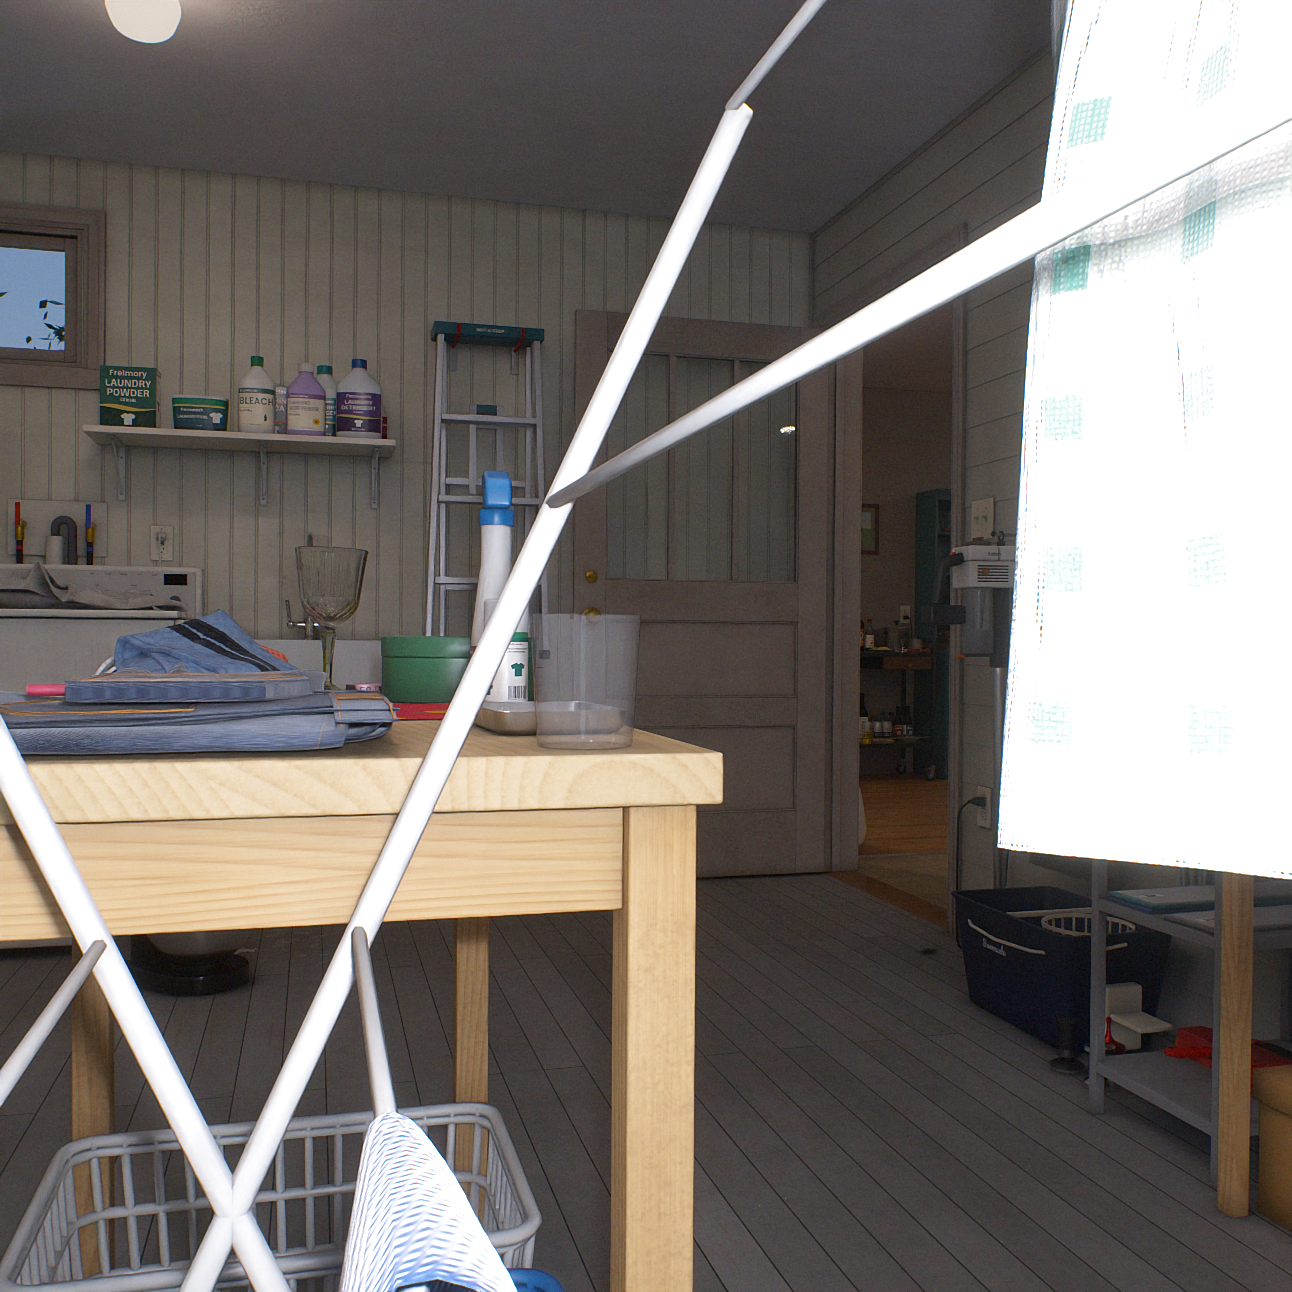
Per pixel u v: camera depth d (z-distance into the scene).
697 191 0.607
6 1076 0.370
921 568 7.969
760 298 4.631
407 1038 2.642
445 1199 0.283
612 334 4.306
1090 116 0.274
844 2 2.988
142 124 3.729
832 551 4.585
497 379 4.369
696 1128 2.167
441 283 4.312
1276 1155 1.822
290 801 0.684
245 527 4.147
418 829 0.574
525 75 3.391
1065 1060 2.468
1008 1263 1.700
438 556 4.321
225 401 3.933
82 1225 1.468
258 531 4.158
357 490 4.244
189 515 4.099
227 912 0.700
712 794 0.750
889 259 4.062
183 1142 0.548
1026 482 0.272
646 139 3.821
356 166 4.056
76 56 3.290
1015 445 3.323
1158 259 0.259
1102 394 0.264
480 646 0.583
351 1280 0.260
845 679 4.605
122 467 4.032
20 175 3.948
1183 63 0.260
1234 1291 1.628
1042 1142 2.115
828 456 4.576
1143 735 0.249
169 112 3.642
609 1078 2.411
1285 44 0.233
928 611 3.159
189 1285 0.549
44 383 3.962
